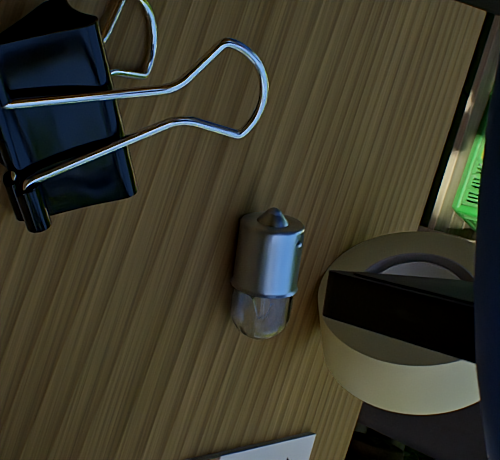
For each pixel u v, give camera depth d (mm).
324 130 248
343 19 240
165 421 218
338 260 274
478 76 2544
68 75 143
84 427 191
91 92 144
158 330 205
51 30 150
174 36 183
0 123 144
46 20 149
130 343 197
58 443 185
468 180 2594
